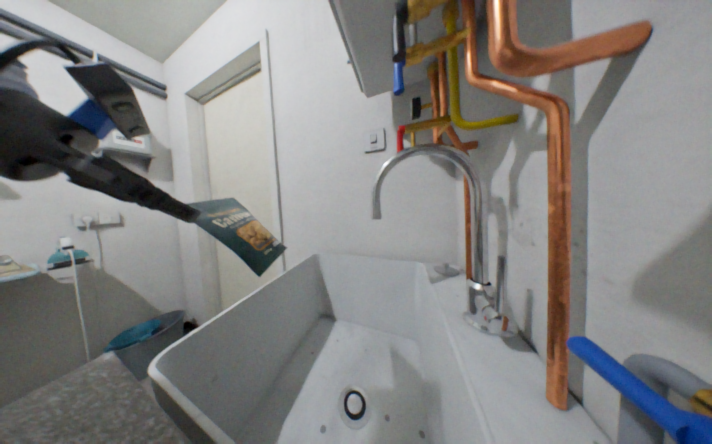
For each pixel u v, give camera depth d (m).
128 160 1.127
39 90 0.836
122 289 1.079
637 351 0.125
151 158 1.163
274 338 0.476
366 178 0.654
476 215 0.269
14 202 0.772
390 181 0.615
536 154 0.215
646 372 0.097
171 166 1.347
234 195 1.171
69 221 0.909
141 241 1.171
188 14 0.986
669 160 0.106
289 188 0.826
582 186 0.161
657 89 0.109
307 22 0.720
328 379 0.464
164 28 1.053
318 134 0.734
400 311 0.588
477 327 0.267
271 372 0.454
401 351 0.535
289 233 0.845
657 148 0.111
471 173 0.267
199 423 0.171
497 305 0.222
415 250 0.594
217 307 1.310
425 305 0.478
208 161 1.283
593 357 0.101
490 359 0.218
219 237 0.229
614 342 0.140
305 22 0.724
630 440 0.104
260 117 1.012
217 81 1.072
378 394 0.420
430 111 0.545
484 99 0.333
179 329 1.155
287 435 0.354
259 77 0.995
